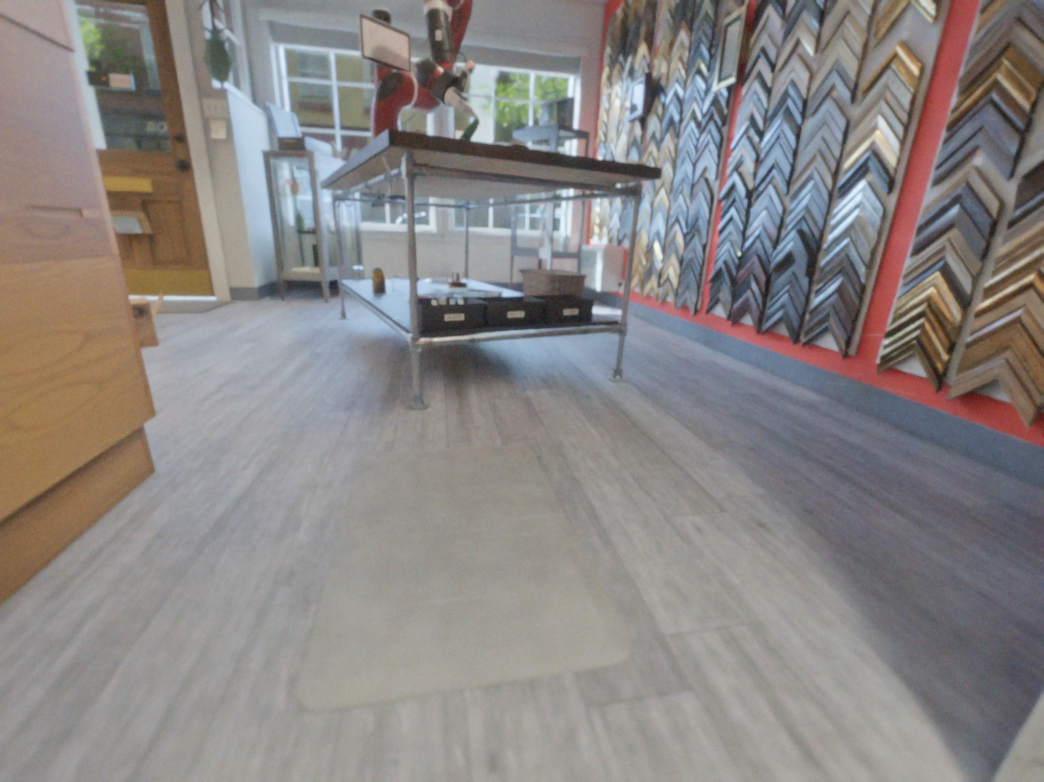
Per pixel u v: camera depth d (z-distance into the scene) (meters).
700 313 2.831
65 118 0.854
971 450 1.389
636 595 0.803
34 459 0.775
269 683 0.619
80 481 0.891
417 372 1.579
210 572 0.812
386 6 3.951
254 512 0.988
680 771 0.536
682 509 1.068
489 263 4.818
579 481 1.172
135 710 0.575
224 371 1.921
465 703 0.605
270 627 0.706
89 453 0.900
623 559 0.892
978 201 1.329
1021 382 1.247
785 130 2.068
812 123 1.916
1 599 0.721
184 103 3.243
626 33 3.728
